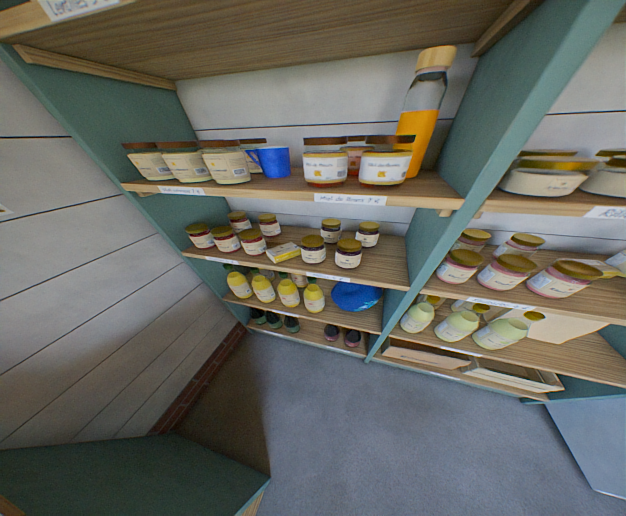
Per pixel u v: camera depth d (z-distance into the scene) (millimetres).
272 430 888
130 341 626
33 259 407
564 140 420
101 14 240
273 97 499
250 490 608
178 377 847
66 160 421
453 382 1037
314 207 731
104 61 382
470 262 420
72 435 534
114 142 447
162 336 731
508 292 457
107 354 572
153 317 681
